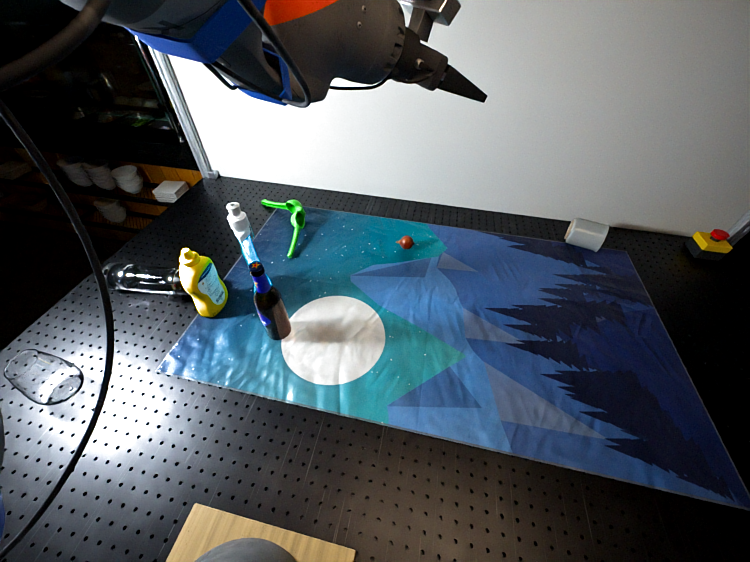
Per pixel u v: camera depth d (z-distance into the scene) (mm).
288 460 583
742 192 919
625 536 513
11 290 1946
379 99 951
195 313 811
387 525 519
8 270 2063
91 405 648
